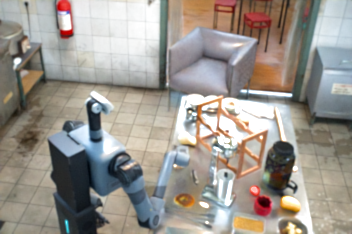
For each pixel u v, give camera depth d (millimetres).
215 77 4119
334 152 3970
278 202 2275
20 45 4238
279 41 6072
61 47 4719
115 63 4746
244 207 2239
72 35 4480
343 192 3525
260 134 2324
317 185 3588
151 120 4326
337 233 3156
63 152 1807
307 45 4326
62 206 2045
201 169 2482
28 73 4772
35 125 4198
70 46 4698
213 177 2208
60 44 4700
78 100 4605
